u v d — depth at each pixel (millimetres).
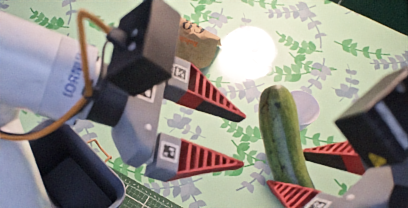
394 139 252
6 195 343
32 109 339
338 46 902
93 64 331
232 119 431
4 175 351
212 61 890
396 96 257
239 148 807
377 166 271
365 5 1251
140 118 351
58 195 766
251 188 774
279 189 401
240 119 429
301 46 903
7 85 316
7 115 371
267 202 762
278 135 425
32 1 965
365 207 303
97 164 656
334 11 941
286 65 883
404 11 1200
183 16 941
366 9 1256
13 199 343
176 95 405
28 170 371
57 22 939
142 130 347
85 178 778
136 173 789
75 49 331
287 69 879
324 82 865
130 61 270
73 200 762
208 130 823
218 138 816
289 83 865
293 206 362
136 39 278
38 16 946
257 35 916
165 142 361
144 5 292
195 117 836
